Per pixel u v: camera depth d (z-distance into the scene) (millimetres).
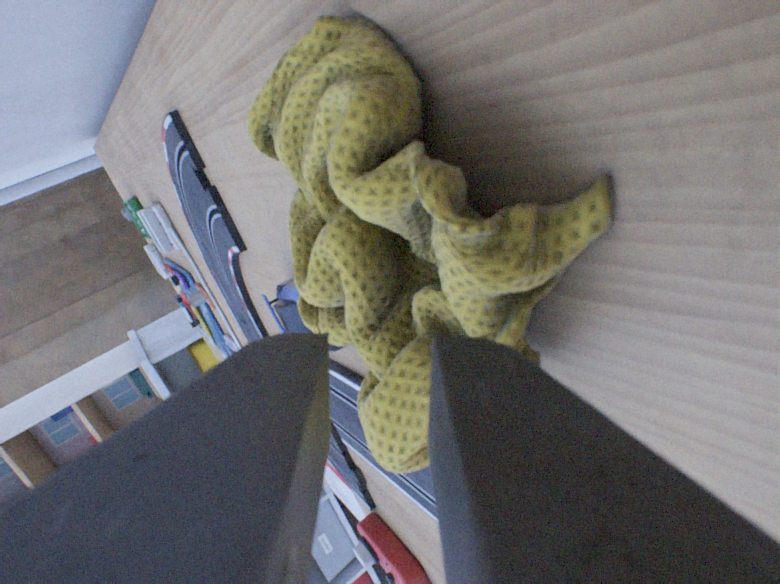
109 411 1805
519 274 126
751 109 91
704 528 55
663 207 114
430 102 159
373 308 190
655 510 58
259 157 313
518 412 76
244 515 55
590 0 104
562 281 152
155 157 611
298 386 82
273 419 73
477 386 83
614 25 103
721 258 109
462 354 94
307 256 221
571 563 50
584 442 69
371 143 145
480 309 141
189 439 69
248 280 530
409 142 152
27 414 1512
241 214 418
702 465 144
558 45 115
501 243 127
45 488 60
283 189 307
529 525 55
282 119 185
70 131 980
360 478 551
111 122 764
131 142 704
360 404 202
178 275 950
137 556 50
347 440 488
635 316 136
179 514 56
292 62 176
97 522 55
